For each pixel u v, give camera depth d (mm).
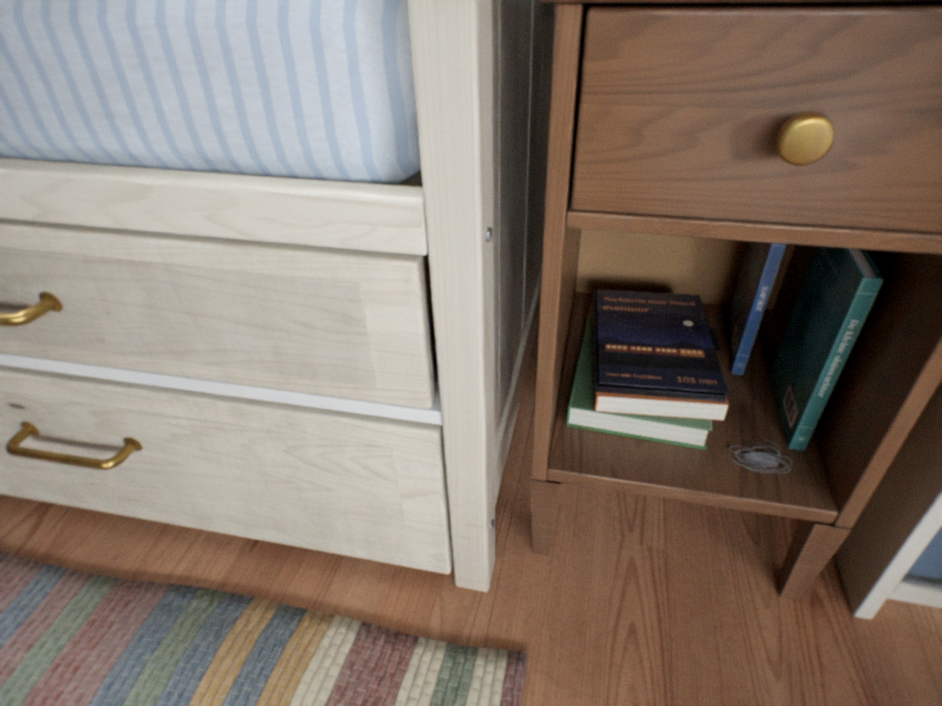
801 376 616
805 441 619
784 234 417
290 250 445
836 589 672
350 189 412
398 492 593
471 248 408
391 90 400
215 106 419
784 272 803
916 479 557
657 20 353
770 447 629
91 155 476
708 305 853
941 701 579
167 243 463
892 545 585
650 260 834
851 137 369
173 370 554
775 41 347
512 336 727
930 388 462
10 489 764
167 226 455
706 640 629
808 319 615
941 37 331
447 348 467
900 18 329
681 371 633
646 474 606
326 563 711
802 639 628
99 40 410
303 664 610
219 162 453
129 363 561
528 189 719
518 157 615
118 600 672
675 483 596
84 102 440
